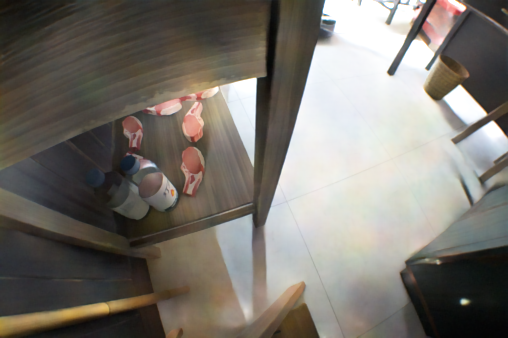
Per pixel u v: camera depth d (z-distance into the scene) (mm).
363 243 727
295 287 605
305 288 659
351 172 872
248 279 679
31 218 221
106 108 144
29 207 223
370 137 964
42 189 320
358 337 562
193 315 615
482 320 322
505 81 789
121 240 475
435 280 478
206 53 139
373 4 1992
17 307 186
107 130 707
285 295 538
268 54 158
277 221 778
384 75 1223
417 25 867
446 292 437
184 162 580
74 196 422
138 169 374
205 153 625
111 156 625
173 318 606
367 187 837
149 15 100
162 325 592
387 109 1063
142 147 639
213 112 703
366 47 1396
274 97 193
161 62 132
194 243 738
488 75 876
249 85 1129
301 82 186
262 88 203
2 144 117
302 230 760
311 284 665
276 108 209
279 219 781
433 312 488
